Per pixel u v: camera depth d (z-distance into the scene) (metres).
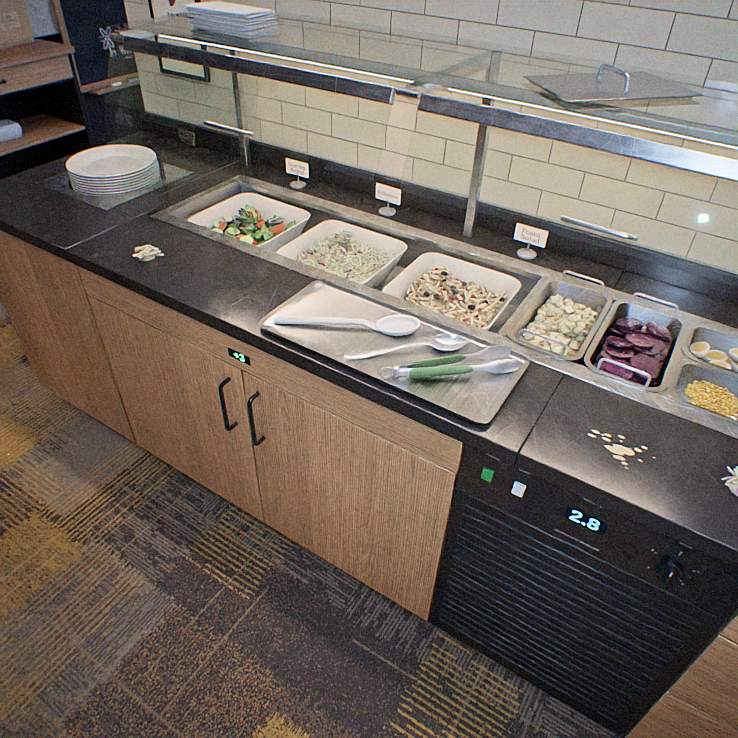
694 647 1.086
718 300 1.448
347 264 1.617
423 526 1.356
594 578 1.131
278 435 1.491
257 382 1.411
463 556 1.328
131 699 1.518
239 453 1.663
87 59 3.930
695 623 1.044
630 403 1.144
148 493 2.036
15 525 1.915
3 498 1.996
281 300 1.386
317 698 1.538
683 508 0.951
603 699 1.334
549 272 1.522
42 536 1.887
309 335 1.276
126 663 1.589
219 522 1.954
